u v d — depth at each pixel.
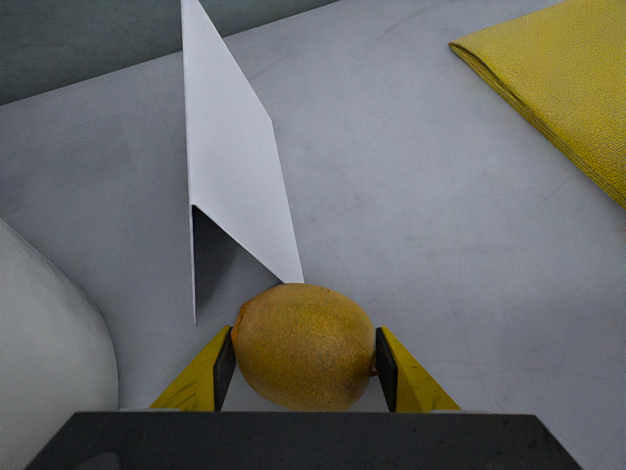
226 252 0.211
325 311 0.146
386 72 0.278
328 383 0.138
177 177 0.241
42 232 0.227
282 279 0.167
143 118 0.271
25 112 0.283
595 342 0.174
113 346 0.189
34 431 0.120
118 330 0.193
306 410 0.147
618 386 0.165
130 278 0.207
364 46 0.295
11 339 0.115
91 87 0.293
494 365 0.172
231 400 0.172
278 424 0.078
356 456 0.070
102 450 0.072
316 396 0.139
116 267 0.211
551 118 0.233
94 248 0.219
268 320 0.144
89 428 0.077
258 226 0.161
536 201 0.214
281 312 0.144
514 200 0.215
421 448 0.072
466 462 0.069
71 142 0.264
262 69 0.290
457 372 0.172
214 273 0.205
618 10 0.285
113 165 0.250
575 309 0.182
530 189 0.218
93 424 0.078
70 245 0.221
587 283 0.188
